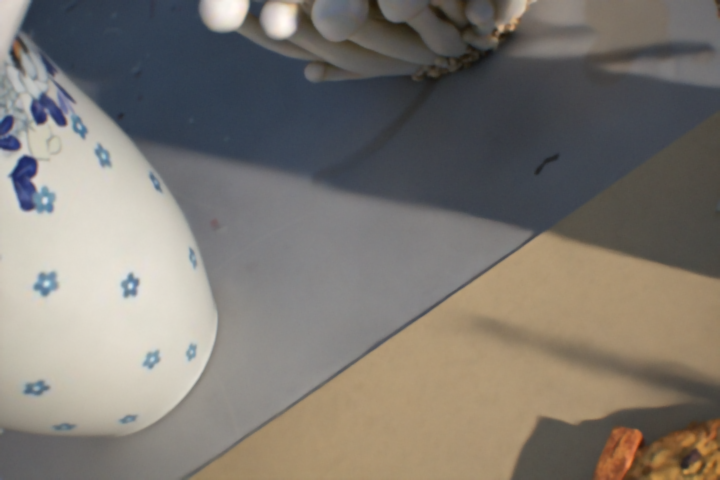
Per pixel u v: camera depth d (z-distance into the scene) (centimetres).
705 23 35.2
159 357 35.0
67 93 32.5
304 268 37.8
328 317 36.4
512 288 33.6
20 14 6.9
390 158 38.4
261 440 35.1
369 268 36.6
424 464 32.2
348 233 37.7
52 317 31.9
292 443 34.5
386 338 35.0
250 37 37.1
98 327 32.8
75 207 31.6
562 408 31.1
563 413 31.0
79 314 32.3
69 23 50.8
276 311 37.5
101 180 32.4
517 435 31.3
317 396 34.9
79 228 31.7
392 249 36.5
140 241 33.4
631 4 36.8
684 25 35.5
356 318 35.8
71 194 31.5
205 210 41.2
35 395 33.2
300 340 36.4
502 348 32.8
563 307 32.5
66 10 51.4
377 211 37.5
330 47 36.6
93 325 32.7
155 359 34.9
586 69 36.4
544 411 31.3
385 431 33.3
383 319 35.4
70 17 51.0
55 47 50.4
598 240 33.1
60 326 32.1
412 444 32.7
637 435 28.5
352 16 34.0
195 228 41.0
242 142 42.0
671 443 27.9
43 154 30.8
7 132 29.9
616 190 33.6
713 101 33.7
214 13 35.8
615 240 32.8
